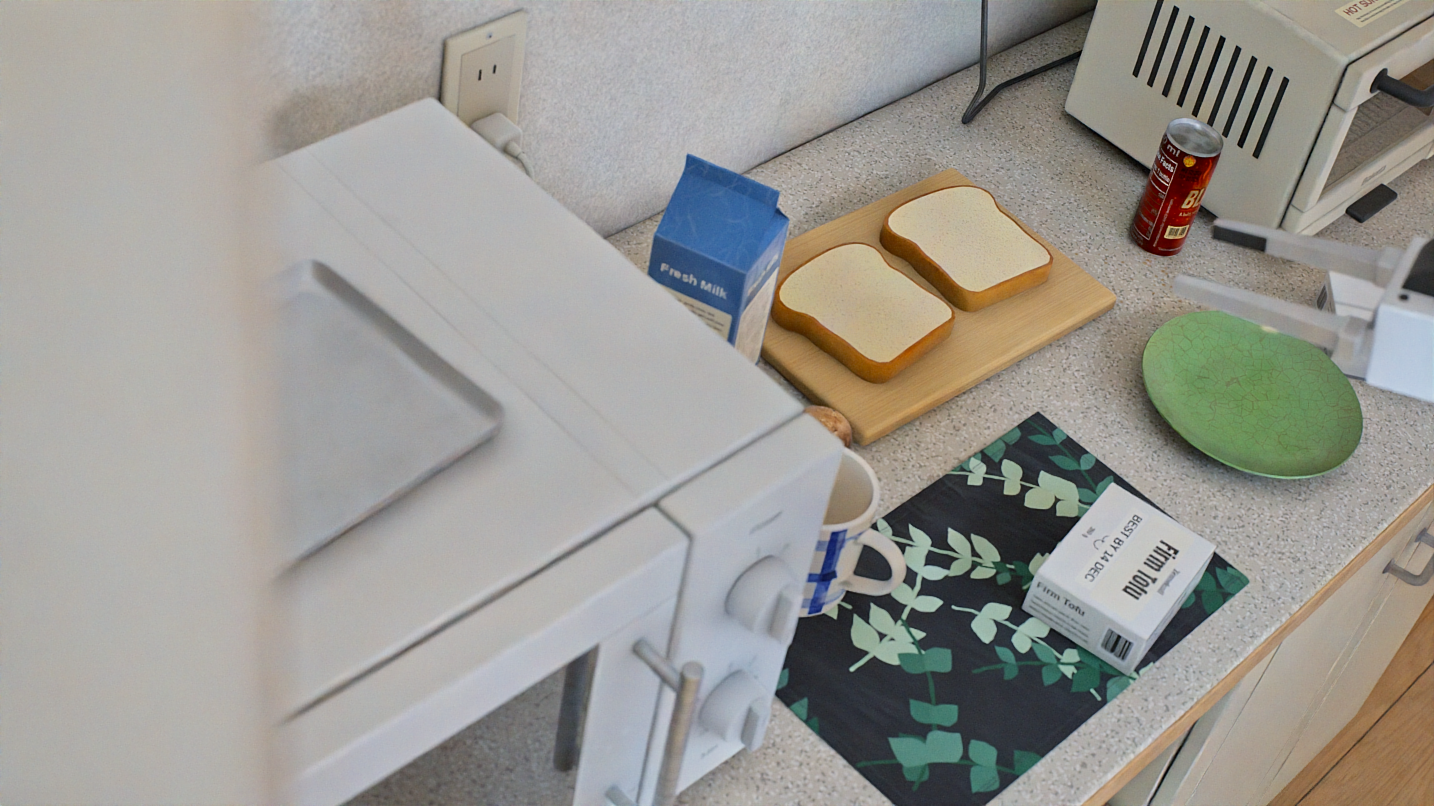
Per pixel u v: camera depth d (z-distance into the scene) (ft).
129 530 0.529
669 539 3.205
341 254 3.579
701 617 3.444
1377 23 5.277
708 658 3.586
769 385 3.501
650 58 4.898
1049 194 5.707
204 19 0.445
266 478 0.574
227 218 0.487
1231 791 6.320
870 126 5.813
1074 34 6.395
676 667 3.503
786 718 4.171
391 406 3.307
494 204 3.751
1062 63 6.213
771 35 5.232
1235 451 4.951
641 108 5.006
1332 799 7.903
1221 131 5.513
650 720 3.569
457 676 2.935
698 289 4.311
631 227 5.293
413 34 4.200
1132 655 4.346
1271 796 7.352
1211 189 5.632
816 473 3.420
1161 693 4.379
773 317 5.017
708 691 3.688
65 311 0.460
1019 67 6.188
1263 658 4.651
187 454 0.528
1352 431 5.043
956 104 5.973
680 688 3.235
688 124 5.211
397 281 3.549
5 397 0.462
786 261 5.202
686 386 3.466
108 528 0.522
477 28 4.328
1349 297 5.348
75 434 0.489
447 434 3.280
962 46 6.049
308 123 4.131
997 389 5.045
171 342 0.496
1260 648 4.545
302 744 2.798
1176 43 5.498
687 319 3.595
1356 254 3.315
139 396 0.499
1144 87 5.658
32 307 0.451
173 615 0.569
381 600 3.009
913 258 5.249
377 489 3.165
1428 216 5.972
